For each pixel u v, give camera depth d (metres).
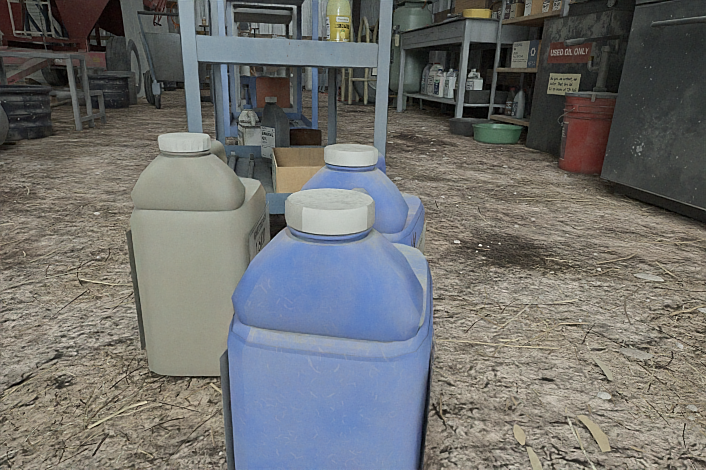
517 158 2.775
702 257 1.294
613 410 0.681
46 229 1.335
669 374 0.770
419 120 4.851
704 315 0.970
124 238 1.287
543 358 0.802
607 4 2.494
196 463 0.565
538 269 1.174
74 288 0.992
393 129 3.996
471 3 5.180
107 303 0.935
